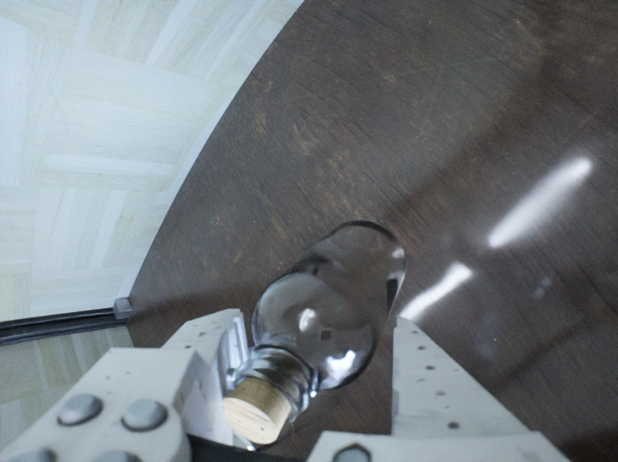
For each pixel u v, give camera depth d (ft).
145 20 0.740
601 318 0.511
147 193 1.301
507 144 0.630
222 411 0.220
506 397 0.627
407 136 0.775
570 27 0.522
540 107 0.576
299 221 0.985
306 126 0.962
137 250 1.548
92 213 1.186
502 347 0.643
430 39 0.717
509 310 0.636
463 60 0.673
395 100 0.789
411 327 0.283
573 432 0.533
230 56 1.012
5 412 1.155
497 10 0.605
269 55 1.054
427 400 0.167
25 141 0.782
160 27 0.784
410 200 0.778
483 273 0.674
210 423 0.176
